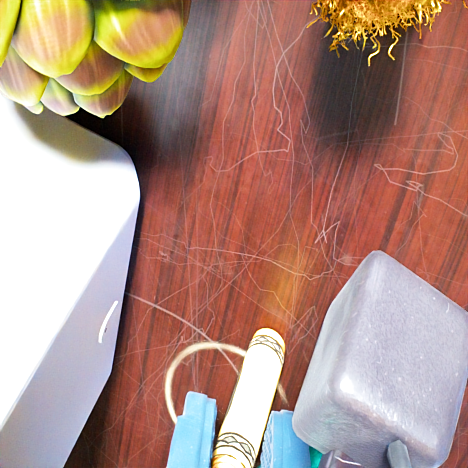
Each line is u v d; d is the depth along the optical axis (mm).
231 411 257
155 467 354
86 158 251
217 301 293
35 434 221
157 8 170
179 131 263
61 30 160
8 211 220
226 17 238
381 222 253
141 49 173
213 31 242
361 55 229
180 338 308
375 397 103
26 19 157
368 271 112
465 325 112
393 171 243
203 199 273
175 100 258
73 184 239
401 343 107
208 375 313
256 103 249
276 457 218
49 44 162
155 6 169
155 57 178
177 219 281
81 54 167
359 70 231
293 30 232
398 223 251
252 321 292
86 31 163
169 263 292
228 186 267
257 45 239
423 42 220
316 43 232
